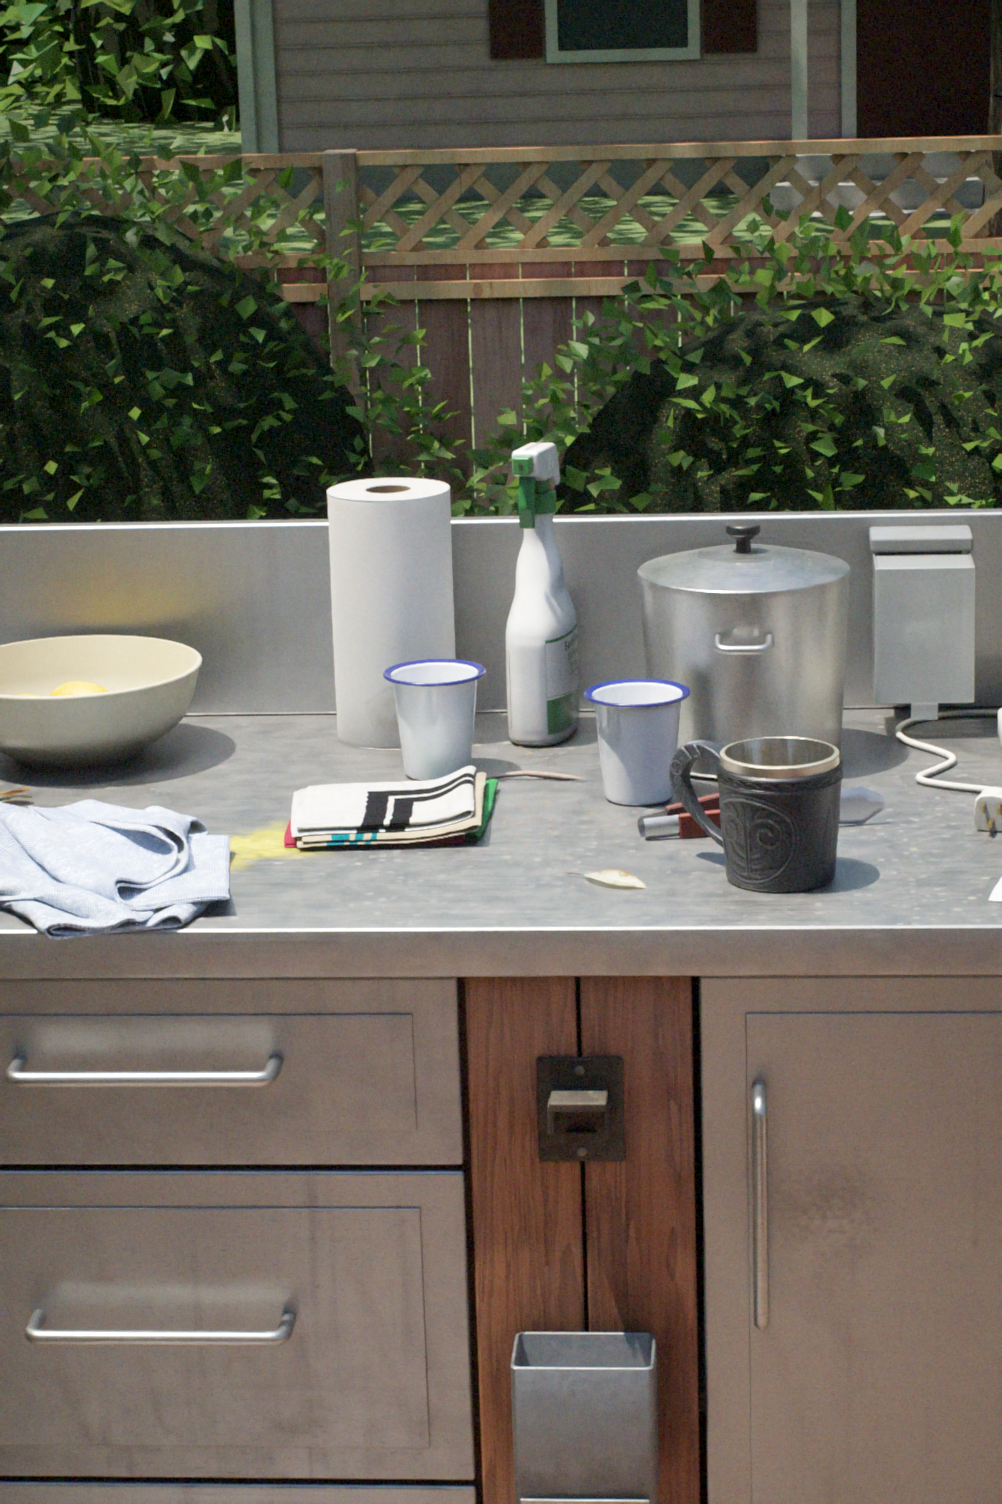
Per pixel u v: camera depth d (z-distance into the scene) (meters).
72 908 2.481
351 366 9.125
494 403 9.158
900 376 8.059
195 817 2.762
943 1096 2.477
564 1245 2.536
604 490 8.248
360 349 9.110
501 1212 2.533
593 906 2.495
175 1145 2.539
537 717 2.932
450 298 9.088
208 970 2.479
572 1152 2.511
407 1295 2.555
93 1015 2.514
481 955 2.459
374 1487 2.605
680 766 2.582
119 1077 2.478
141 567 3.056
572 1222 2.530
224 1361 2.582
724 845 2.538
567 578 3.028
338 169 8.981
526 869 2.591
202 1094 2.523
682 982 2.471
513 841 2.666
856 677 3.031
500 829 2.700
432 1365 2.572
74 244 8.532
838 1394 2.549
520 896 2.524
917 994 2.459
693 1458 2.576
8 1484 2.629
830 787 2.499
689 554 2.854
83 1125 2.538
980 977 2.452
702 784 2.812
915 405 8.011
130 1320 2.579
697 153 8.921
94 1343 2.539
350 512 2.904
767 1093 2.487
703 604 2.771
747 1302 2.537
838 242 8.957
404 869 2.601
